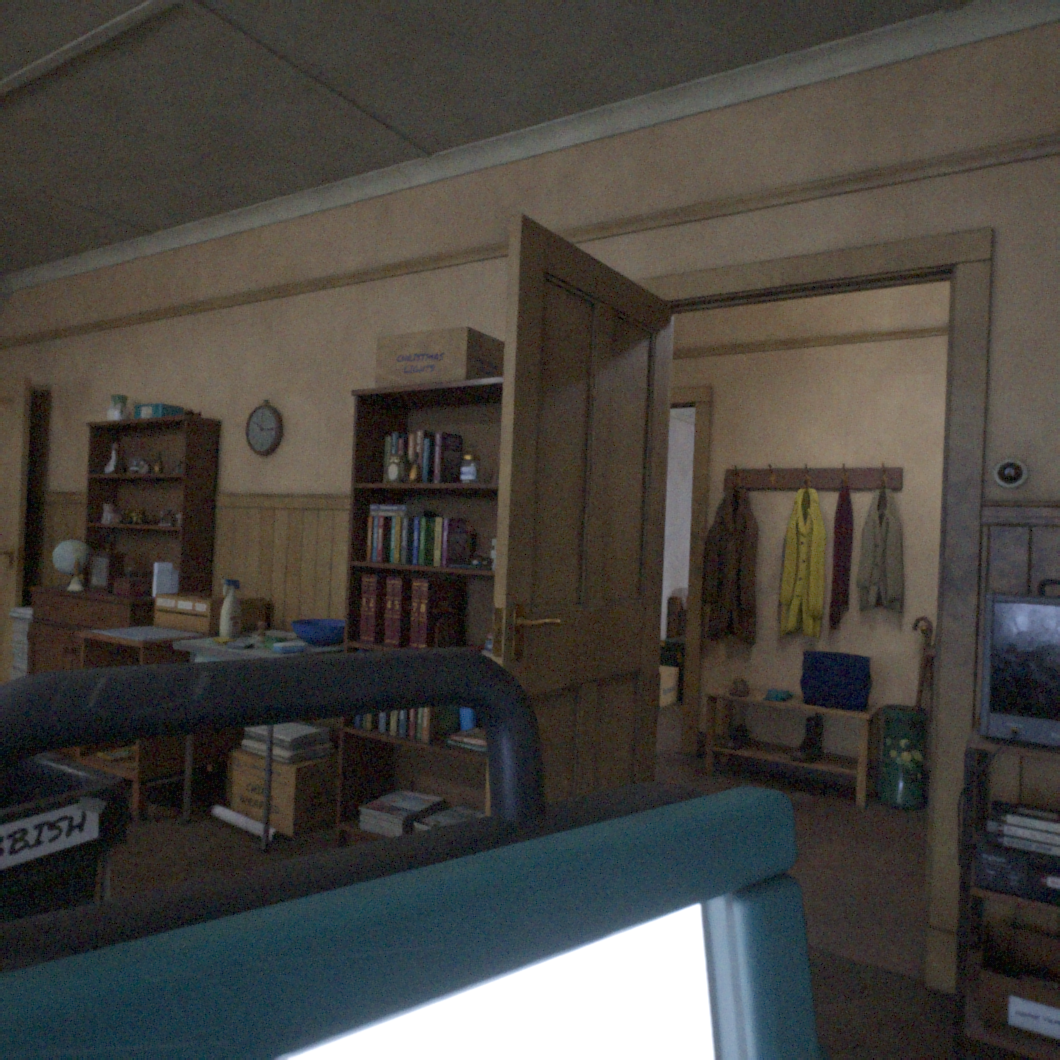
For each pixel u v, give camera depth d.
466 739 2.875
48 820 1.215
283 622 3.781
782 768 4.392
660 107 2.796
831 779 4.255
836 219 2.497
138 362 4.484
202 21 2.477
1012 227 2.243
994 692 1.875
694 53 2.534
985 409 2.254
